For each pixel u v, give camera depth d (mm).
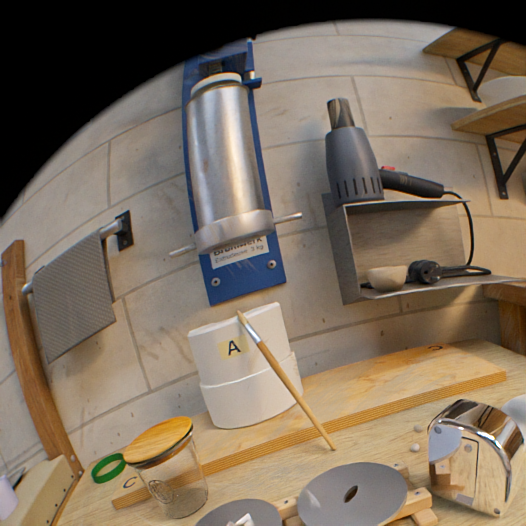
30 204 211
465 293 675
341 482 326
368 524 275
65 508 432
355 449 420
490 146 492
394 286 462
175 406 598
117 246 402
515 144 498
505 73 343
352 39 242
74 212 307
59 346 388
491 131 439
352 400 494
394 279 452
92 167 263
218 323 423
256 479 403
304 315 603
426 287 467
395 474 323
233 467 435
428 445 296
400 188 461
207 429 509
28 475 460
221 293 523
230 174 314
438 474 305
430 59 314
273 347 460
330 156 395
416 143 470
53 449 476
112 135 233
